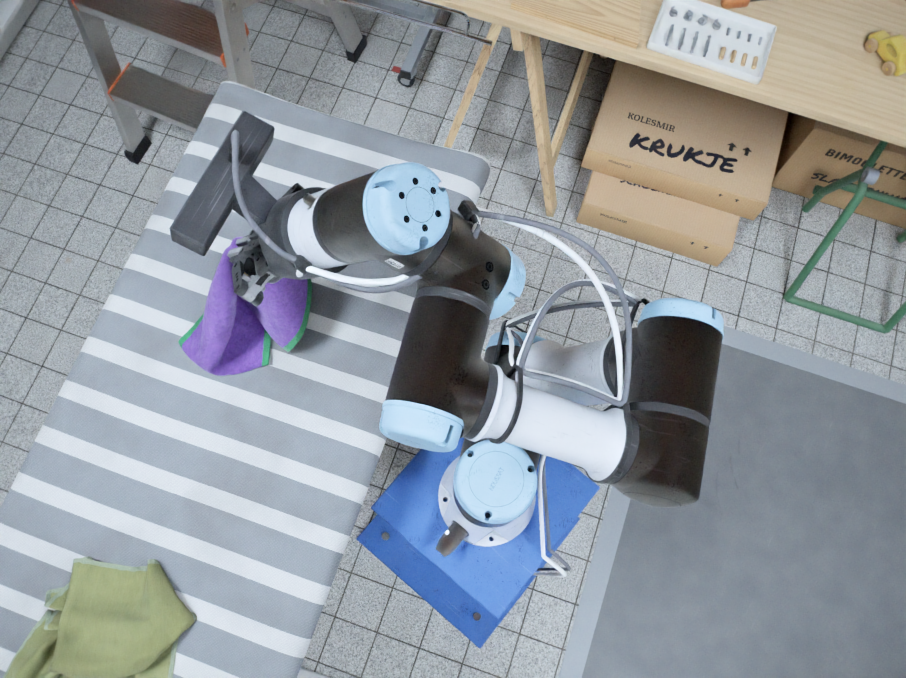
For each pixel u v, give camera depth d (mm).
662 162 1772
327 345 880
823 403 1796
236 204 582
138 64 2070
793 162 1859
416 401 513
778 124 1811
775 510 1715
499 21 1234
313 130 970
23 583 790
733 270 1904
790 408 1790
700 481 585
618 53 1210
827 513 1714
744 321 1861
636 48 1209
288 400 860
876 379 1816
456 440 528
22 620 780
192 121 1724
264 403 858
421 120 2026
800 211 1960
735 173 1766
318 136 967
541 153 1677
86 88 2043
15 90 2039
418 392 516
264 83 2055
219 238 921
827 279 1901
